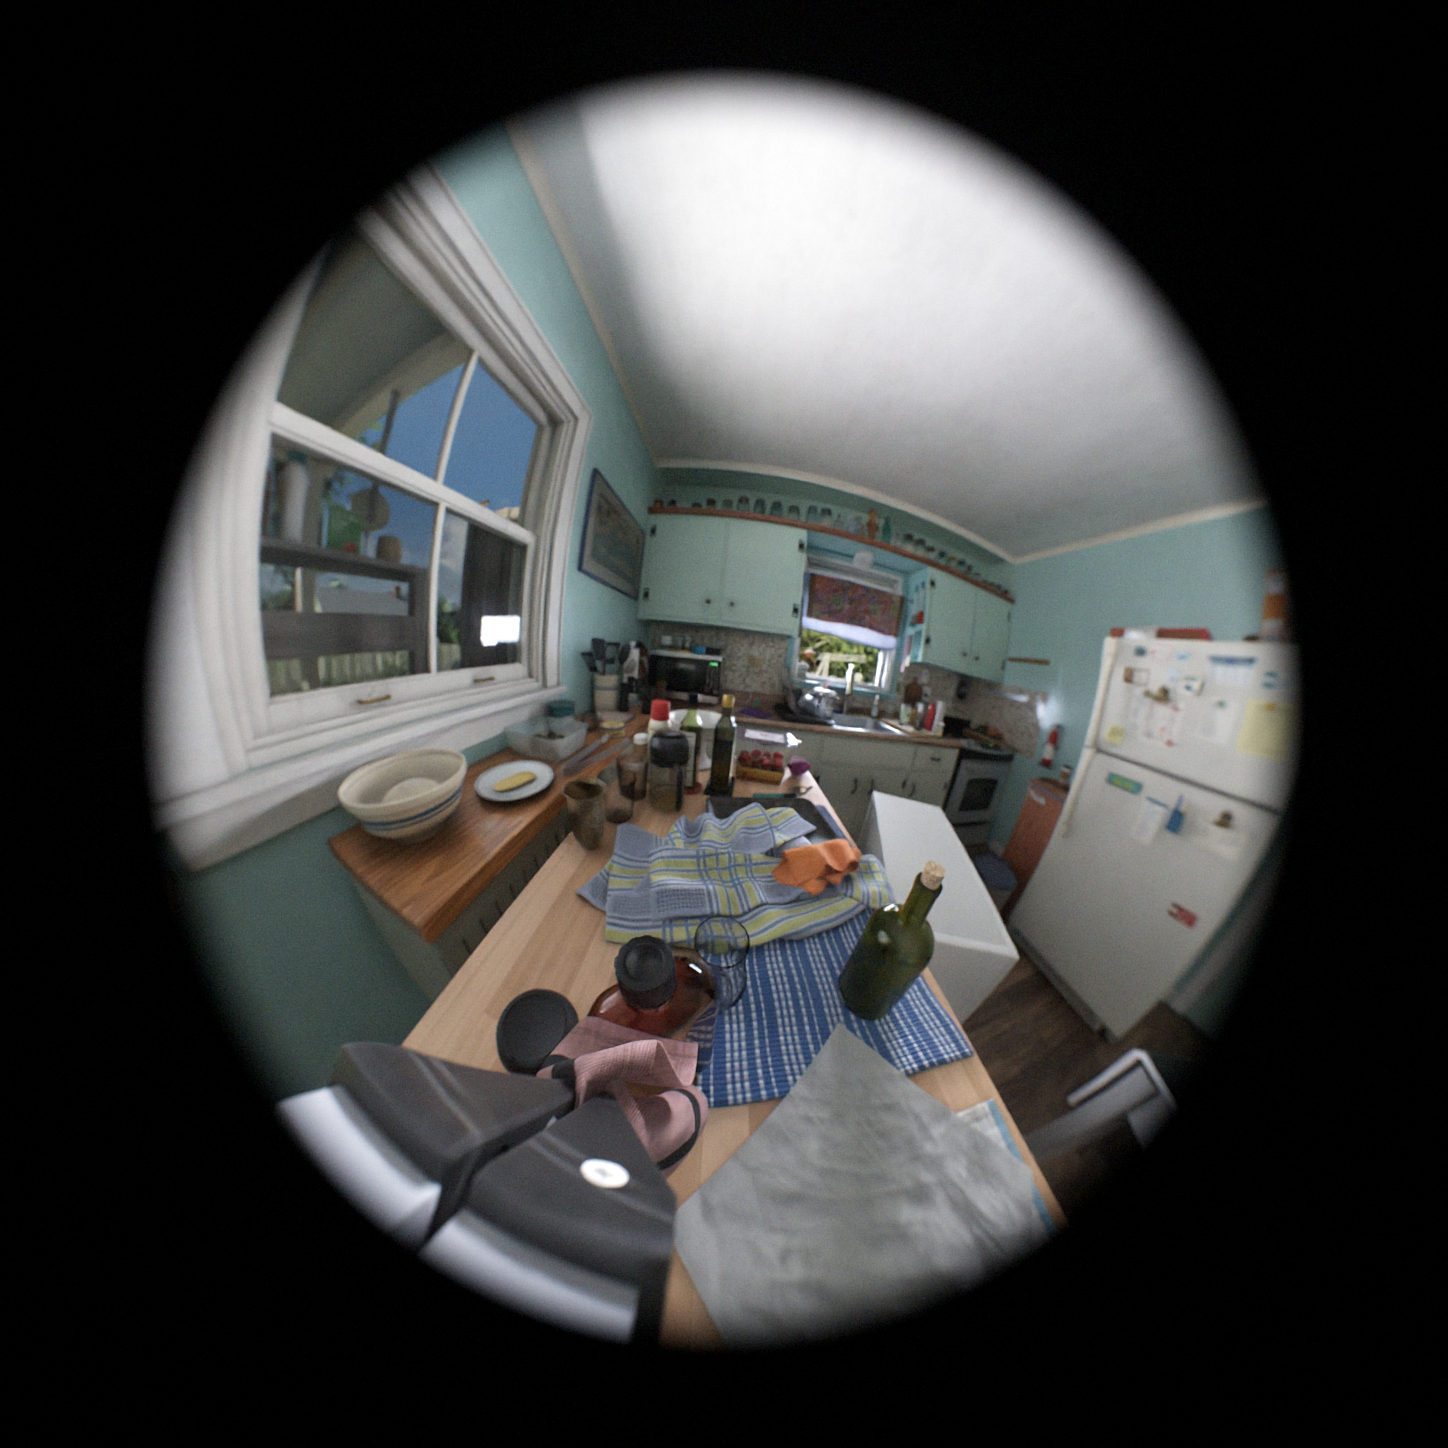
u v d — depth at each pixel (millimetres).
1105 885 426
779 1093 128
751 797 645
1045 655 1290
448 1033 104
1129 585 585
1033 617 1384
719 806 609
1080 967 401
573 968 222
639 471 1316
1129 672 443
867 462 1230
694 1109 72
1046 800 848
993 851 1584
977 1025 508
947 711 2118
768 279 382
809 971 256
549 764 641
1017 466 726
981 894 465
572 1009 129
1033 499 847
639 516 1481
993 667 1710
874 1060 143
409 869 218
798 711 1729
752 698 2145
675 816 576
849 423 977
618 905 310
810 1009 208
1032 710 1410
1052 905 642
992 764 1535
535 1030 102
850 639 1932
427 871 232
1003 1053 370
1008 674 1678
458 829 330
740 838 448
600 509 995
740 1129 102
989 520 1242
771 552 1645
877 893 351
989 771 1476
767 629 1759
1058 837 714
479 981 164
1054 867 694
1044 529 996
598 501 962
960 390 548
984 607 1617
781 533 1615
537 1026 105
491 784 470
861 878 396
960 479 1038
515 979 184
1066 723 1098
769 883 388
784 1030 188
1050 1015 393
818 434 1118
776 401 945
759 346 654
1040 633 1327
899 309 365
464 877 254
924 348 460
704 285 417
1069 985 410
